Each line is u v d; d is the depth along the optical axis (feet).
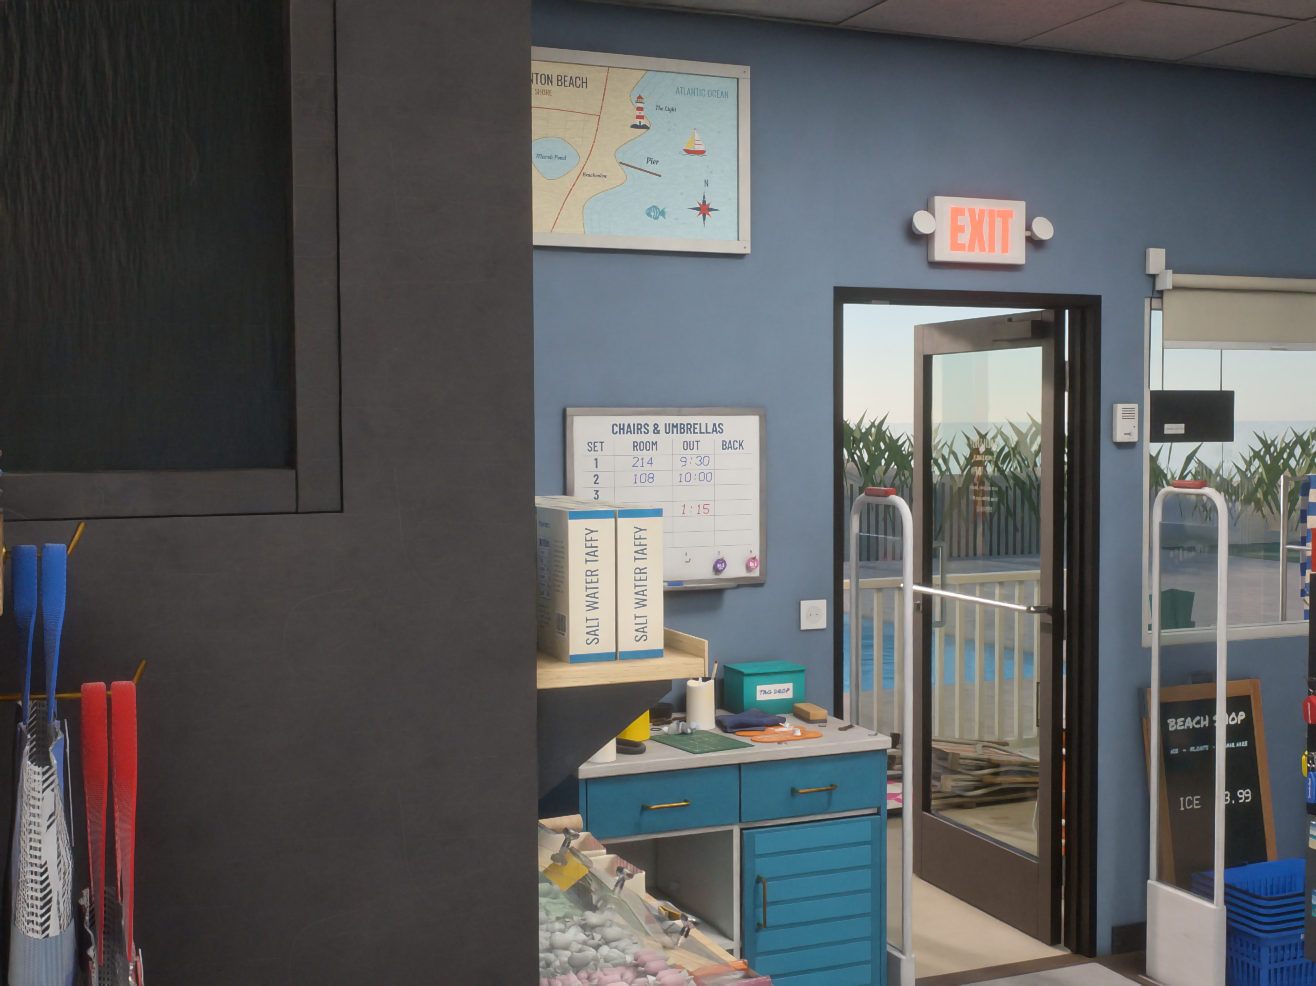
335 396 5.089
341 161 5.053
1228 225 16.612
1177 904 15.290
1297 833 17.331
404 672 5.201
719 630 14.493
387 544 5.162
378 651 5.165
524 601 5.353
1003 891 17.415
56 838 3.585
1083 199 15.877
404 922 5.236
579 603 5.675
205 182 5.050
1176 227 16.347
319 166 5.040
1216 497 14.720
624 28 13.894
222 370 5.095
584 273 13.842
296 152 5.010
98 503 4.822
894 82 14.975
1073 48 15.653
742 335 14.462
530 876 5.402
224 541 4.959
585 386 13.888
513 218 5.283
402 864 5.225
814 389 14.775
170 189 5.010
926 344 18.706
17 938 3.617
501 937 5.370
